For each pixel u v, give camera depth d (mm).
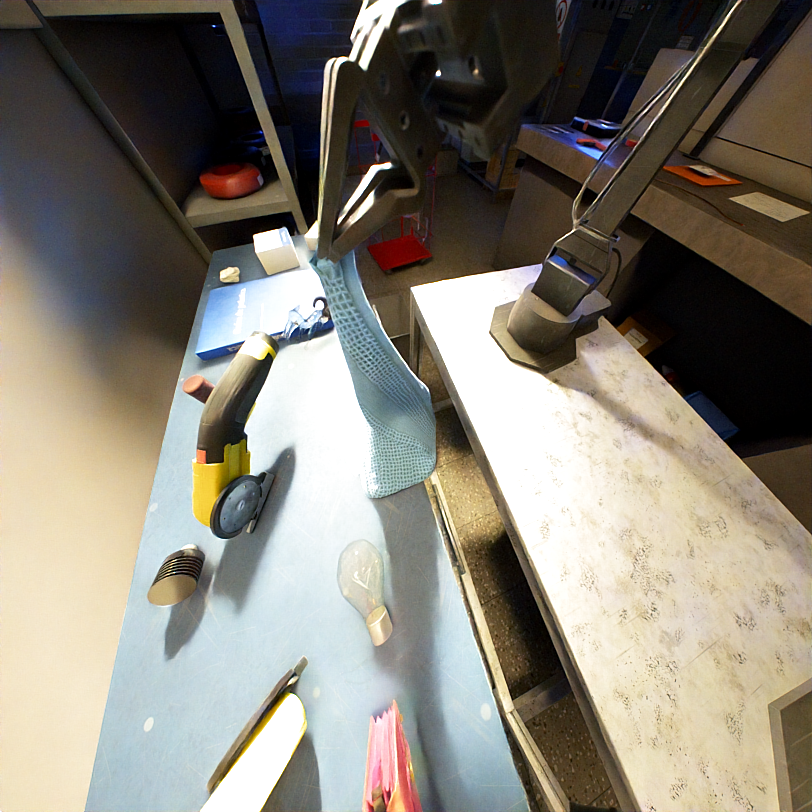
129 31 600
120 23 571
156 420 439
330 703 210
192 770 185
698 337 1213
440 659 228
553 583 263
